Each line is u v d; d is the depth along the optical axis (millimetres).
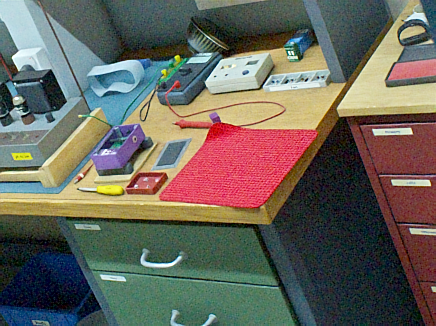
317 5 1962
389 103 1786
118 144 2124
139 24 2648
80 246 2215
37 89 2241
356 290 2115
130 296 2213
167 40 2623
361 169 2178
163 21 2593
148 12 2605
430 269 1957
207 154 2000
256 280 1934
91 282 2289
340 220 2086
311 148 1898
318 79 2085
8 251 3731
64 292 3334
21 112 2247
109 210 2011
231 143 1999
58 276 3308
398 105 1769
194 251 1993
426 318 2041
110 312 2314
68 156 2187
